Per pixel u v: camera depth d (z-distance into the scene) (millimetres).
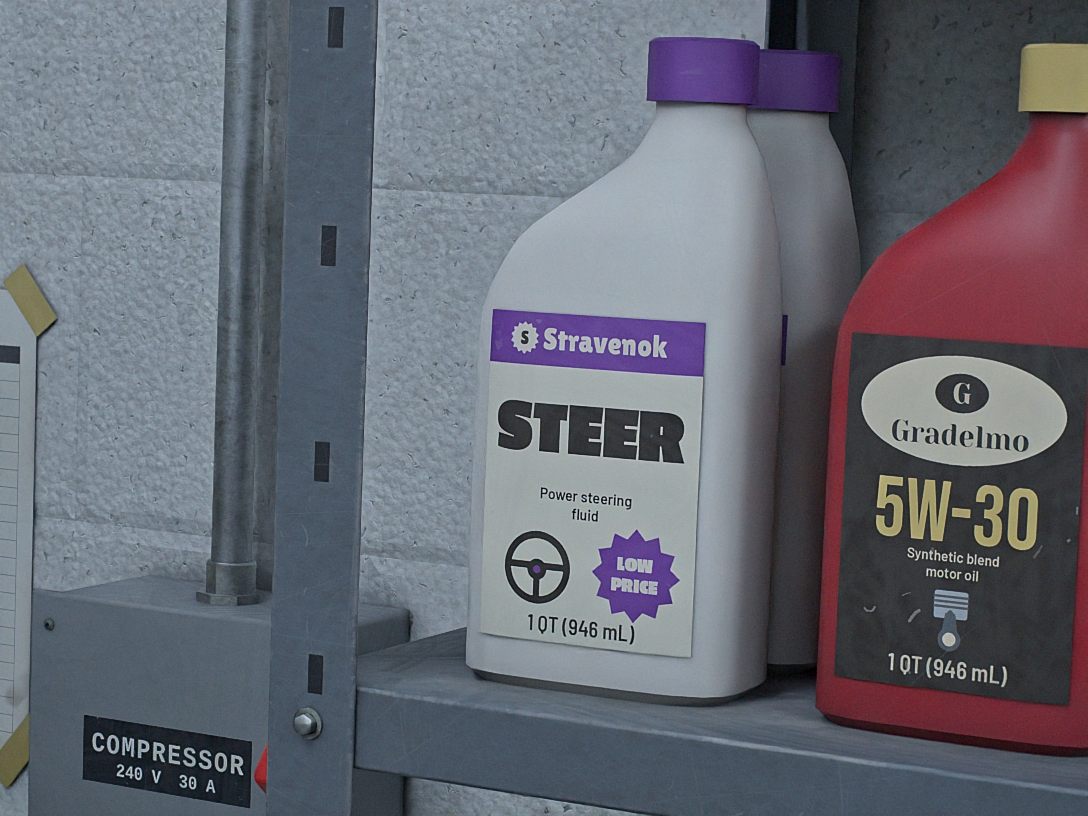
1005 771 859
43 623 1482
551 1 1429
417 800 1498
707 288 927
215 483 1481
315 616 960
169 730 1447
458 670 995
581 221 945
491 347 961
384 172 1485
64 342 1591
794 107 1002
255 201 1465
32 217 1597
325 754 961
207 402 1547
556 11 1428
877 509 901
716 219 928
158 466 1566
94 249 1577
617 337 937
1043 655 877
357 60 937
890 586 900
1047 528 874
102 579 1589
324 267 949
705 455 930
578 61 1424
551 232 951
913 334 892
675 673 938
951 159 1333
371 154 938
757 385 942
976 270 881
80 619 1471
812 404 1000
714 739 894
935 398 888
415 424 1484
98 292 1577
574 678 953
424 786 1496
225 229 1466
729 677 942
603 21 1416
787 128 1006
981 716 888
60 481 1599
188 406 1553
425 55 1467
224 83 1463
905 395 893
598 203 945
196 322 1547
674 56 935
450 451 1475
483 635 971
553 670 957
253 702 1421
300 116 949
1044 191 877
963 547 887
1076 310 868
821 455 1006
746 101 939
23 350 1603
